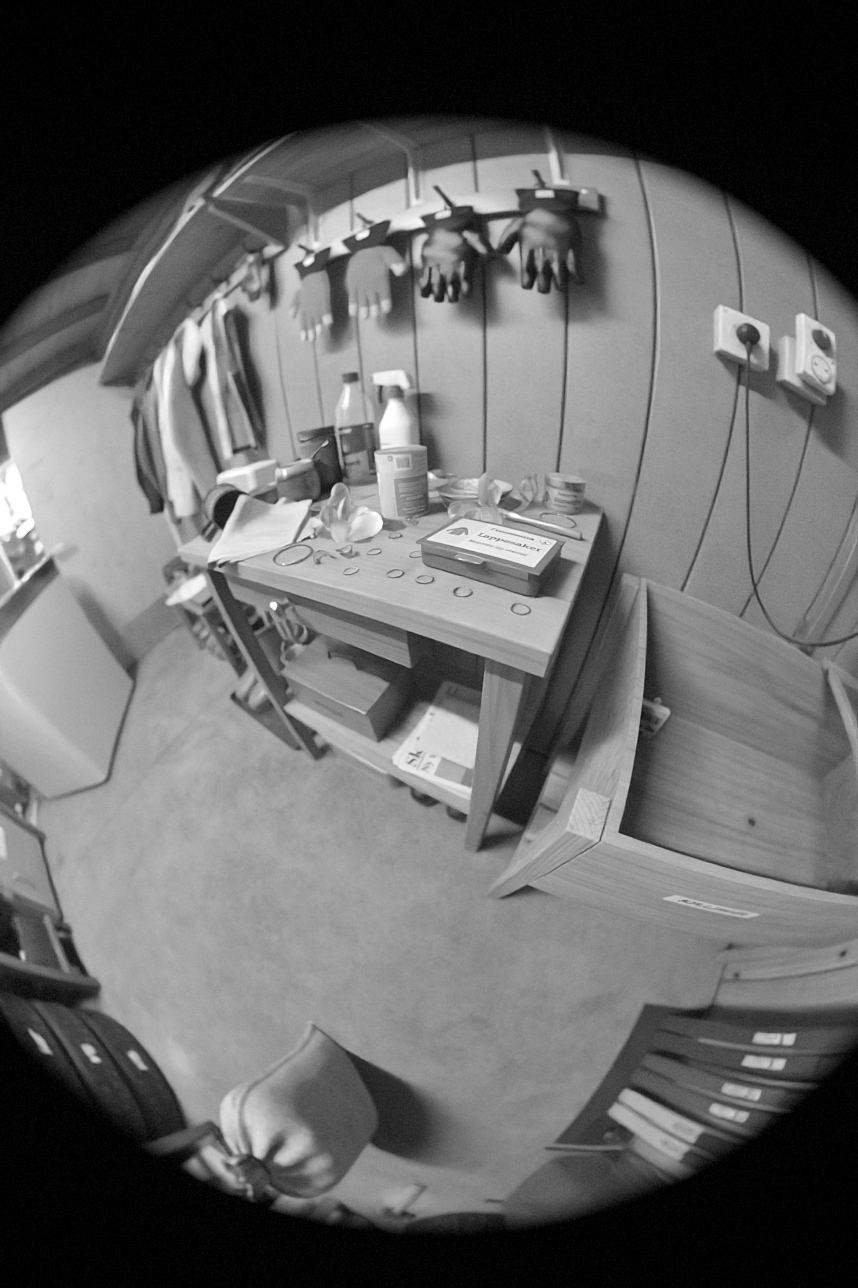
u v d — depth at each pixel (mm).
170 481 870
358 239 188
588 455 441
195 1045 307
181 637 1720
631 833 477
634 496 450
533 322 300
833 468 158
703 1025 261
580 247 129
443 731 774
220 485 482
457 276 240
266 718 1251
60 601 786
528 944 673
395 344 417
